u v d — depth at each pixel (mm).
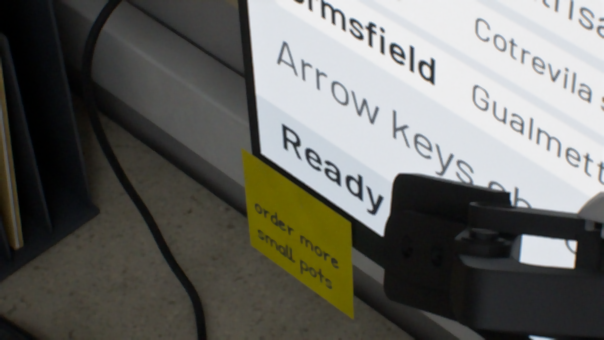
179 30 948
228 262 976
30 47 936
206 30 924
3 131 919
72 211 1006
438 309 370
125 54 950
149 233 995
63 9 978
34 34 921
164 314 949
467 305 303
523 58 553
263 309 949
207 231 995
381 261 712
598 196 328
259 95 706
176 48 937
